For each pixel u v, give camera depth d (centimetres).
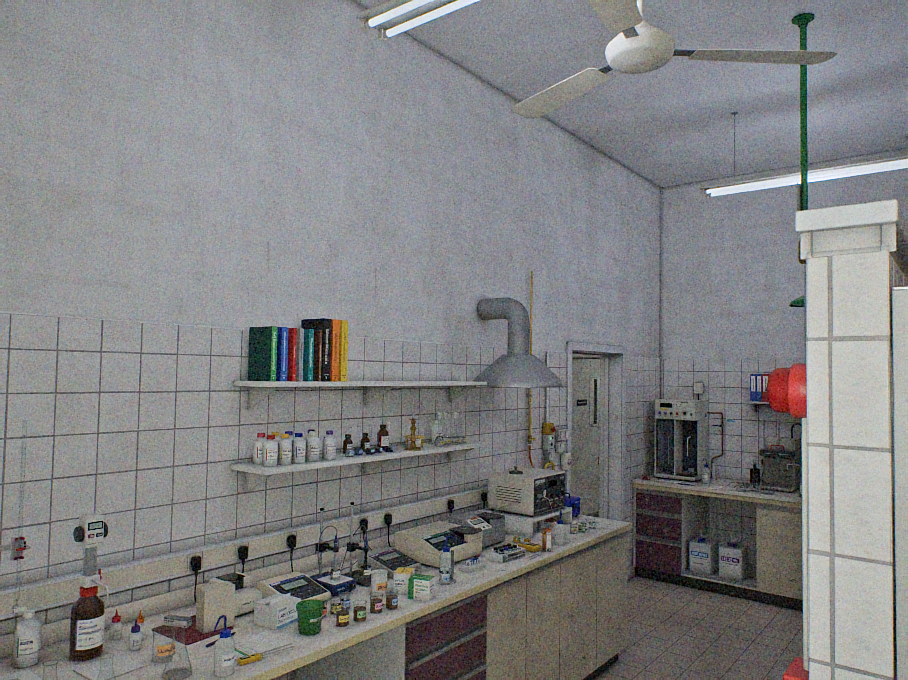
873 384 90.5
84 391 242.4
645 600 555.0
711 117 500.1
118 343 252.3
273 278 309.2
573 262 538.8
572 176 539.6
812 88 447.3
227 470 288.0
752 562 617.9
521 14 361.3
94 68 247.6
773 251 619.5
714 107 481.5
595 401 823.2
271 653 226.4
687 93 458.4
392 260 372.2
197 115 280.2
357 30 353.6
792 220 610.6
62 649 226.8
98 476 245.9
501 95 460.3
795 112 488.0
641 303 646.3
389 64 372.6
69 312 239.6
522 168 480.3
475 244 434.0
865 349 91.3
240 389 293.8
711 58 245.5
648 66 240.1
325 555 328.1
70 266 240.1
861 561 90.5
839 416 92.9
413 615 268.0
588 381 805.8
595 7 210.5
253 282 300.6
